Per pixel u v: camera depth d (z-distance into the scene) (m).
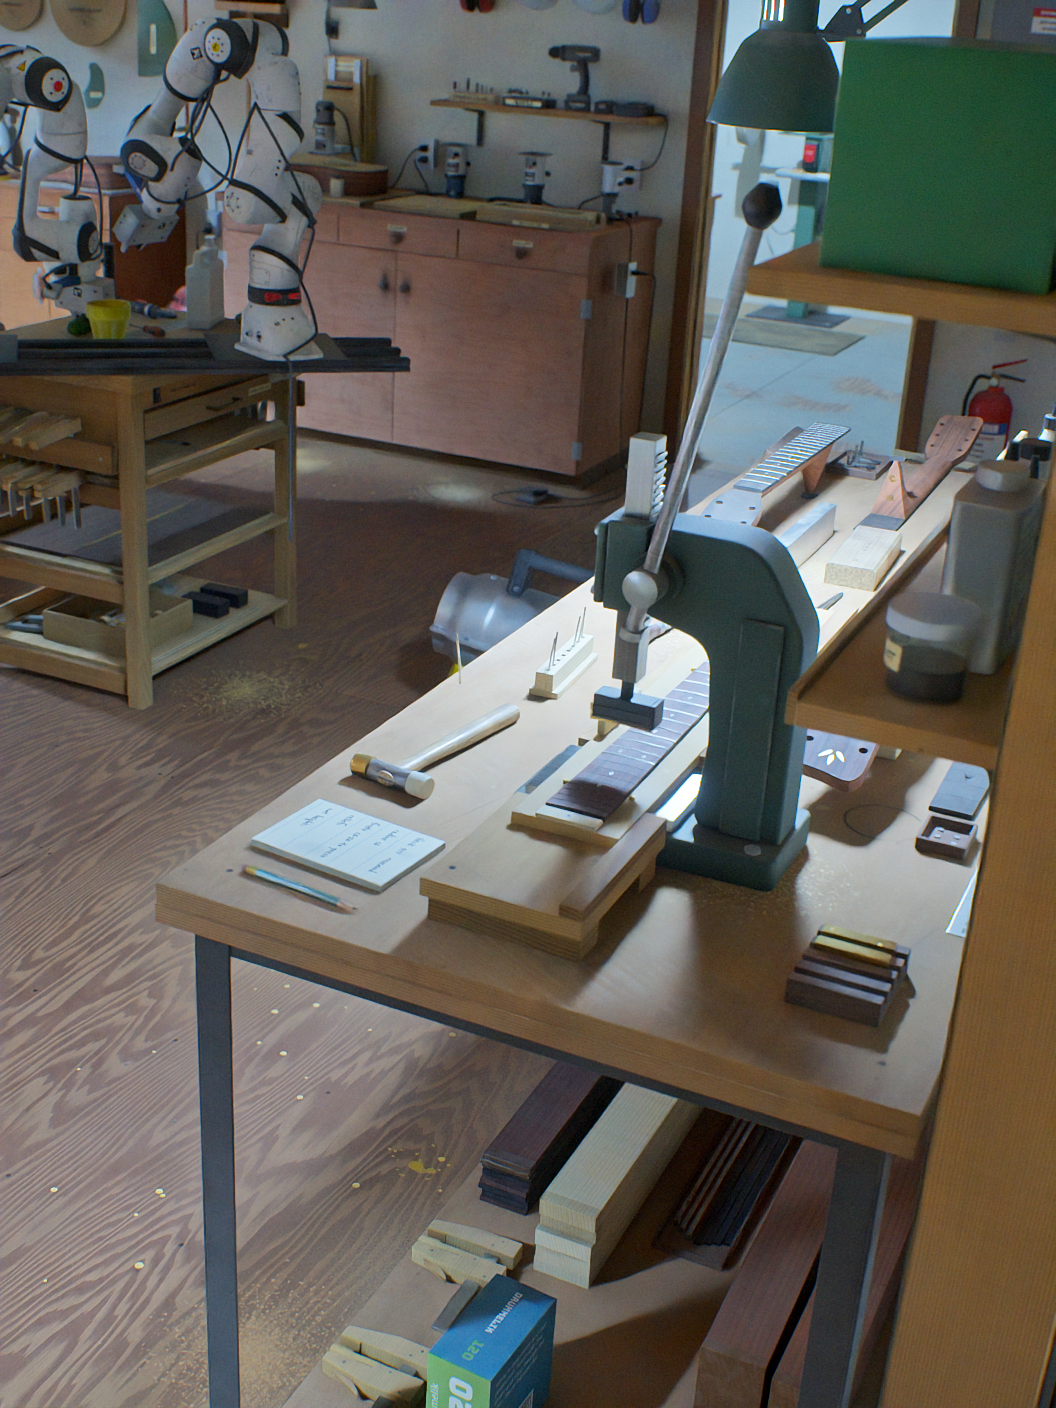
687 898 1.574
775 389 7.647
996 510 1.257
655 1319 2.134
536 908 1.451
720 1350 1.954
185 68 3.774
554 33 6.034
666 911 1.550
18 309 6.840
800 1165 2.270
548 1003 1.403
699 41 5.813
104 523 4.334
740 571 1.525
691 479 6.209
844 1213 1.377
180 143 3.932
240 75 3.691
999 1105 1.230
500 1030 1.432
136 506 3.894
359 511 5.639
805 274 1.129
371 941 1.476
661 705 1.645
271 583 4.955
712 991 1.432
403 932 1.493
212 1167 1.680
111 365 3.768
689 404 6.342
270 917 1.504
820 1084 1.319
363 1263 2.399
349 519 5.554
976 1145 1.250
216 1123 1.656
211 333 4.242
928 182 1.108
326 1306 2.318
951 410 5.891
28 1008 2.927
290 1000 2.994
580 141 6.129
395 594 4.925
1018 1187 1.247
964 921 1.558
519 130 6.213
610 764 1.679
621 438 6.229
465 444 6.047
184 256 6.981
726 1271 2.220
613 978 1.443
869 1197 1.361
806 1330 1.990
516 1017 1.420
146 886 3.329
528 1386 1.936
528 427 5.919
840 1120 1.318
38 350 3.837
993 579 1.277
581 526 5.617
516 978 1.435
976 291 1.101
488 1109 2.739
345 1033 2.912
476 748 1.849
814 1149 2.303
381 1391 1.975
